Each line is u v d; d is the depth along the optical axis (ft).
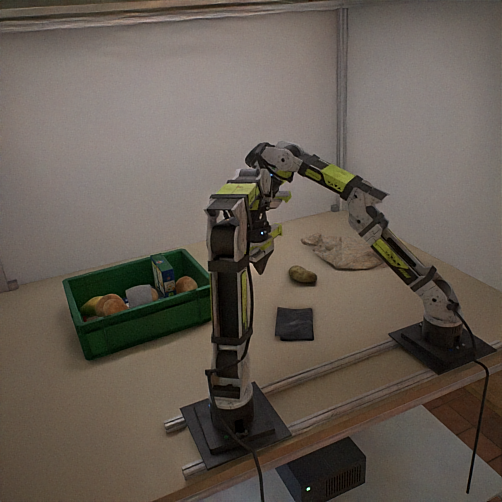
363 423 3.718
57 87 5.185
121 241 6.093
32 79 5.063
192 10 5.369
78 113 5.361
